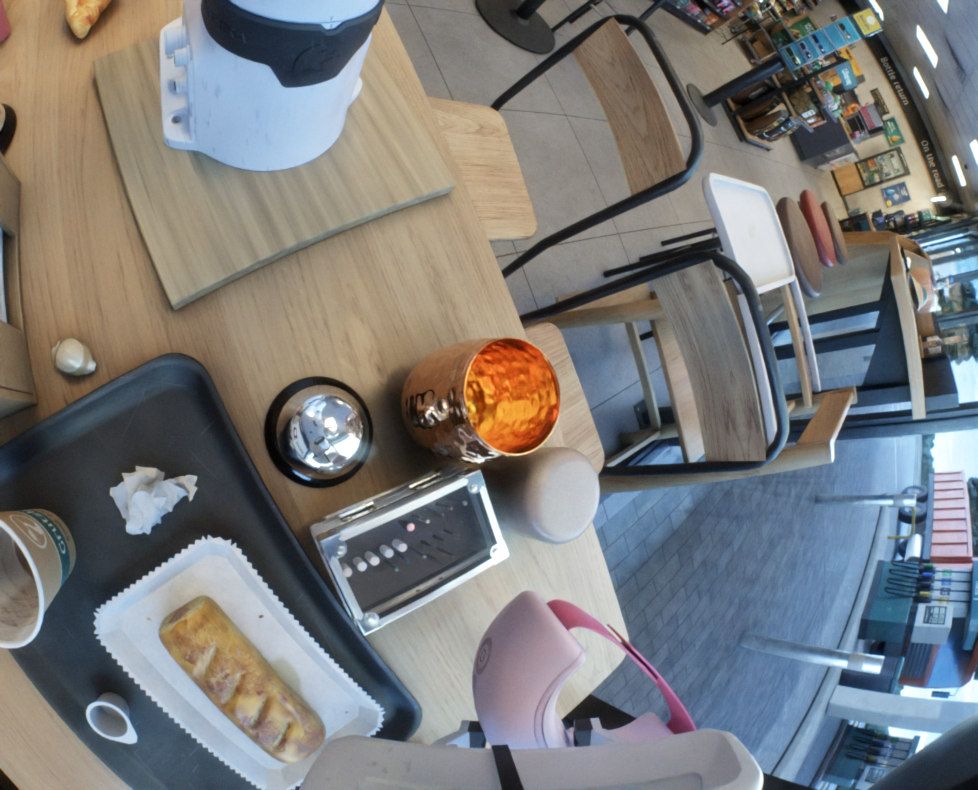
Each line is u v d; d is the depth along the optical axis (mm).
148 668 204
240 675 216
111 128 220
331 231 318
